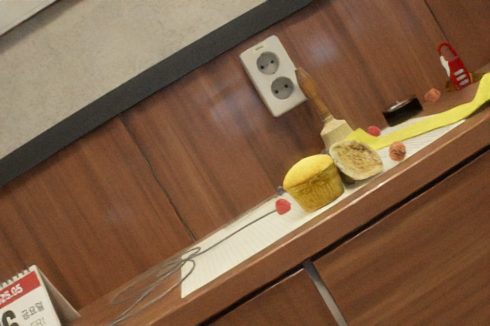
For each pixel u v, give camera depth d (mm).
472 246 587
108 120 918
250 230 739
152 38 920
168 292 646
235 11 928
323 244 571
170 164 927
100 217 921
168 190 928
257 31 924
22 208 911
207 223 934
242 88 932
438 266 584
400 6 948
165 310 575
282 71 900
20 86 906
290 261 569
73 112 913
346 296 578
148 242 928
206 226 934
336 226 571
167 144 926
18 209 910
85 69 913
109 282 925
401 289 582
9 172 900
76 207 918
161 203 928
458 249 586
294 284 574
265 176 939
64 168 915
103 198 920
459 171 583
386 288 581
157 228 928
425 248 583
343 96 945
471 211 586
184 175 929
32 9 891
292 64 901
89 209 919
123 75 918
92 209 920
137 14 917
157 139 924
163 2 919
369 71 947
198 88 927
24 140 908
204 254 760
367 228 578
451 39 956
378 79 949
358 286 579
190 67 917
